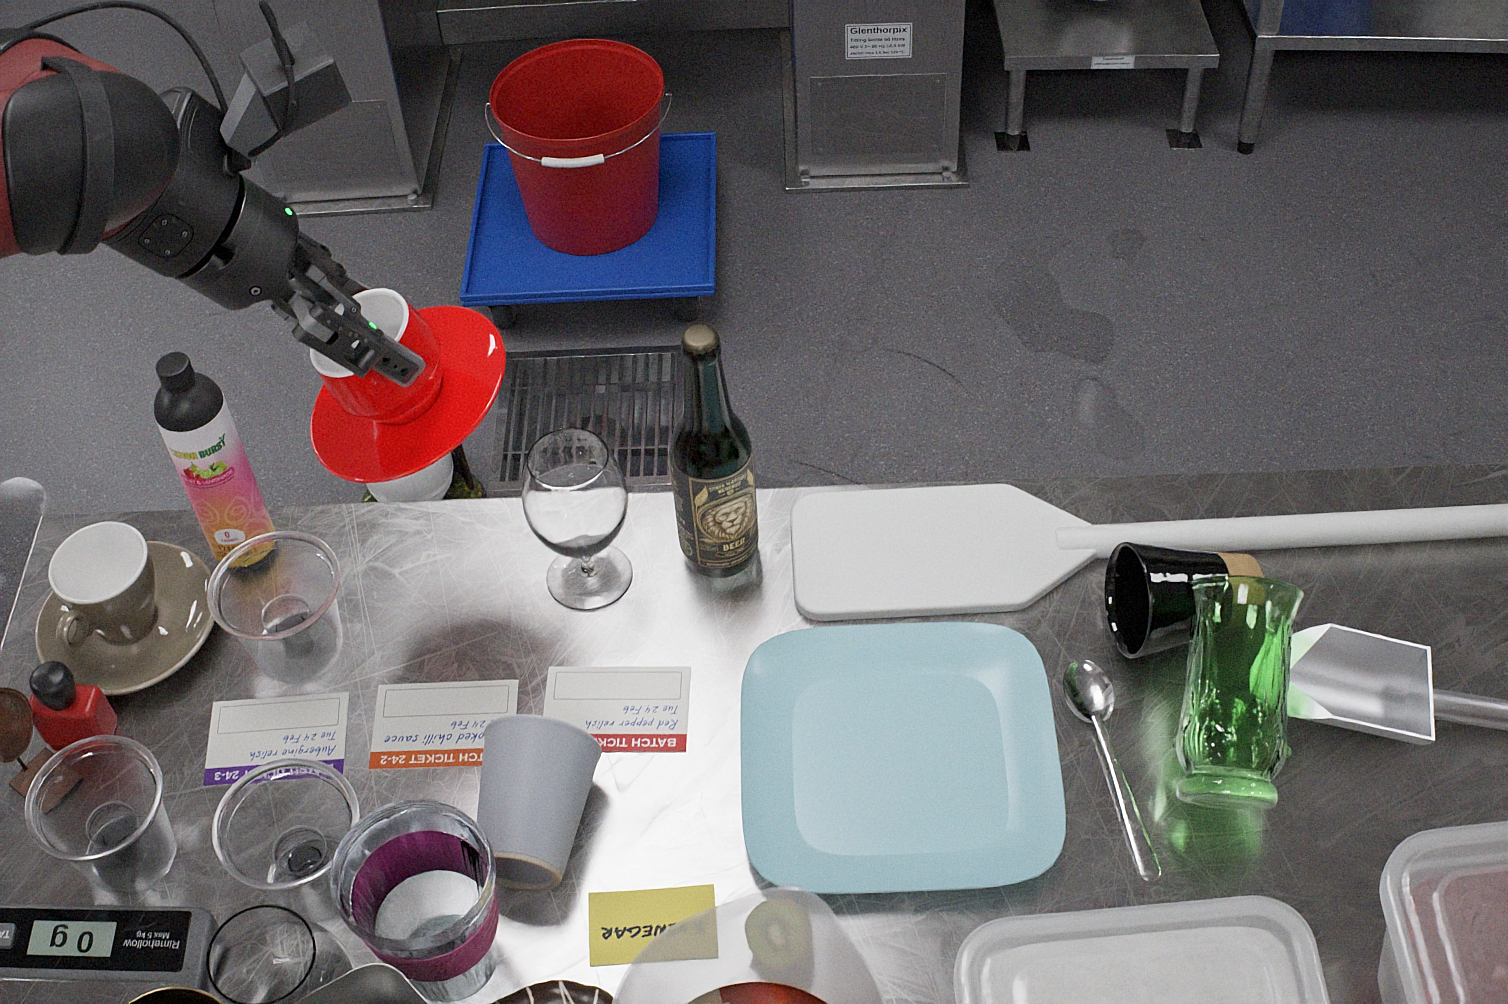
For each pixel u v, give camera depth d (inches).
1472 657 48.82
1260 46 112.74
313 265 40.73
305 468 103.20
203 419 47.29
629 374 109.99
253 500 50.69
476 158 122.49
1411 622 49.74
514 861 43.57
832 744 47.54
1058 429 103.40
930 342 108.57
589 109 109.06
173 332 111.68
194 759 47.87
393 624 50.87
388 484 94.77
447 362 45.49
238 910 44.68
